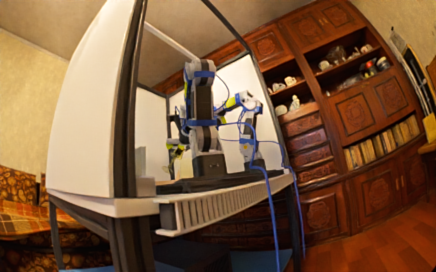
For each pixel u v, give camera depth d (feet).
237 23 6.558
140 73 8.695
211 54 7.451
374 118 3.105
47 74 5.811
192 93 1.684
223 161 1.457
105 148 0.596
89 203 0.644
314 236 2.980
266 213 4.006
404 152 2.117
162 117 5.308
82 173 0.727
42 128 5.058
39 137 4.838
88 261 2.293
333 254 2.045
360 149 3.430
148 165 4.210
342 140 3.596
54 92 5.937
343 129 3.658
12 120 4.016
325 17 4.706
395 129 2.731
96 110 0.785
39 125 4.981
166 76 9.225
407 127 2.382
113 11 1.467
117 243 0.510
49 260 1.621
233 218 4.499
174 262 1.597
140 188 0.612
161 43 7.119
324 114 4.149
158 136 4.880
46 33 5.137
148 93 5.218
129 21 0.925
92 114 0.816
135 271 0.429
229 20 6.398
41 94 5.380
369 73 3.746
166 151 4.888
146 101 5.031
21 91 4.595
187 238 5.087
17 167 3.667
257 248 3.720
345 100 3.789
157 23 6.157
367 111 3.298
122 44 0.823
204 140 1.565
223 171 1.412
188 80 1.745
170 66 8.548
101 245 2.762
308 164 3.984
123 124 0.692
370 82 3.376
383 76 3.096
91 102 0.891
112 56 0.873
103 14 1.984
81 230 2.627
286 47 5.437
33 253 1.438
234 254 2.680
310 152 4.066
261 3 5.684
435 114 1.491
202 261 1.613
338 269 1.430
